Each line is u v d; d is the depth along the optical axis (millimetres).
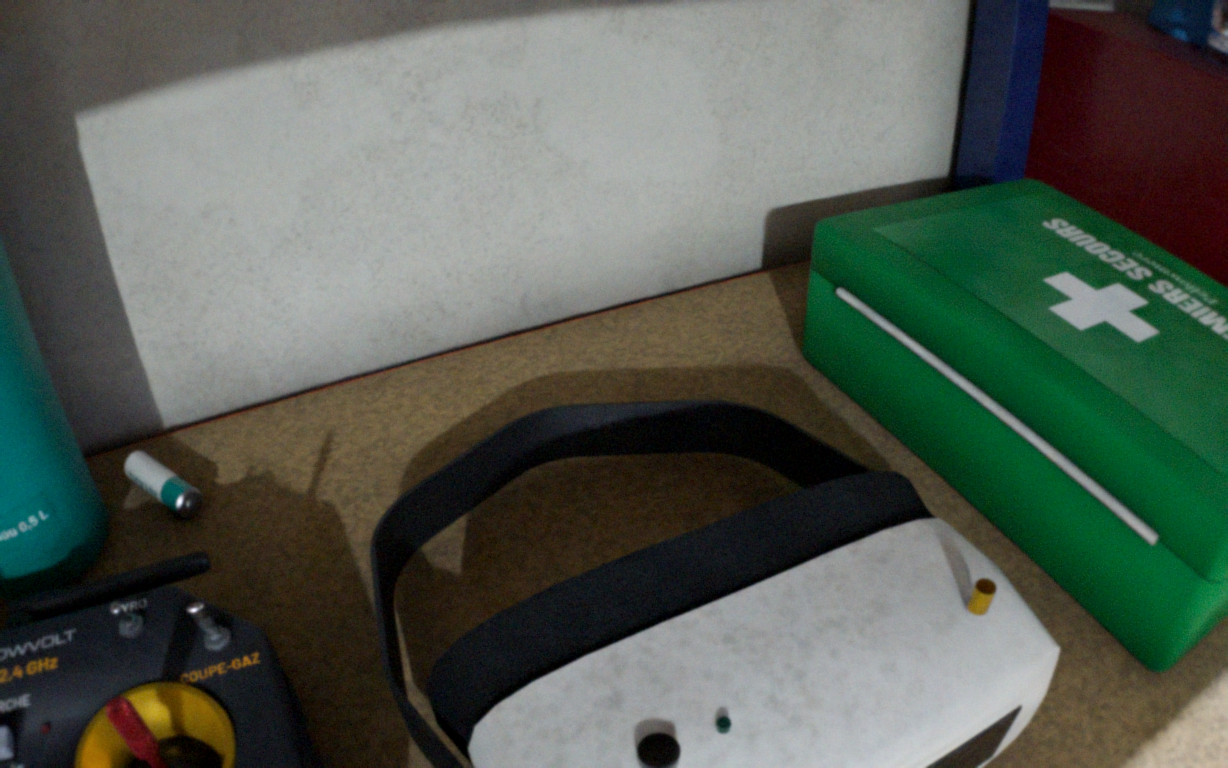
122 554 328
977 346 321
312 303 418
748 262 532
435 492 333
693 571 233
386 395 420
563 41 404
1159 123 442
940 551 239
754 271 538
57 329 357
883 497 260
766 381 425
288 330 419
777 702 199
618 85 430
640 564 233
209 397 416
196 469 374
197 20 319
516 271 463
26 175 314
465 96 397
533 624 222
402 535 323
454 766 209
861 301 381
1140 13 559
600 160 449
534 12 389
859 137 518
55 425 296
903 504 262
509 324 478
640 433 373
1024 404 305
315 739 262
